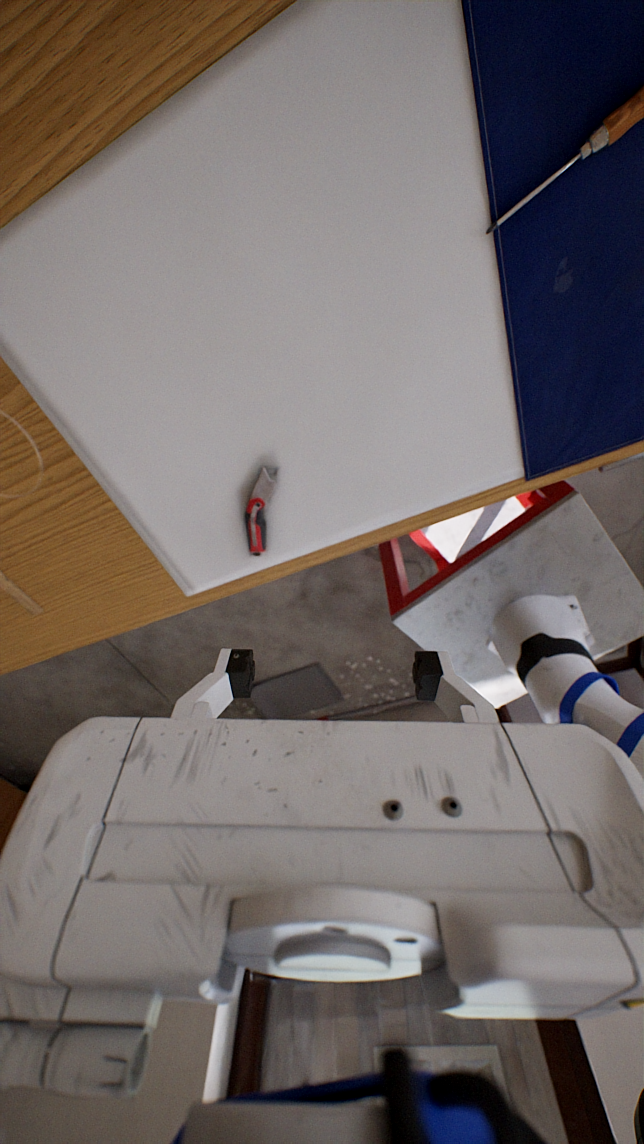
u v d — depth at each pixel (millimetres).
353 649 1920
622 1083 1028
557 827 119
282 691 2084
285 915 94
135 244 472
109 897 106
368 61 385
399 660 1957
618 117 386
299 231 462
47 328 524
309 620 1817
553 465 613
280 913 94
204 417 587
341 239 465
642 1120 313
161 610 812
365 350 531
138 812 124
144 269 486
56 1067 91
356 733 145
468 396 562
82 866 113
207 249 473
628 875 107
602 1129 1068
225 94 400
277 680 2039
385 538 701
